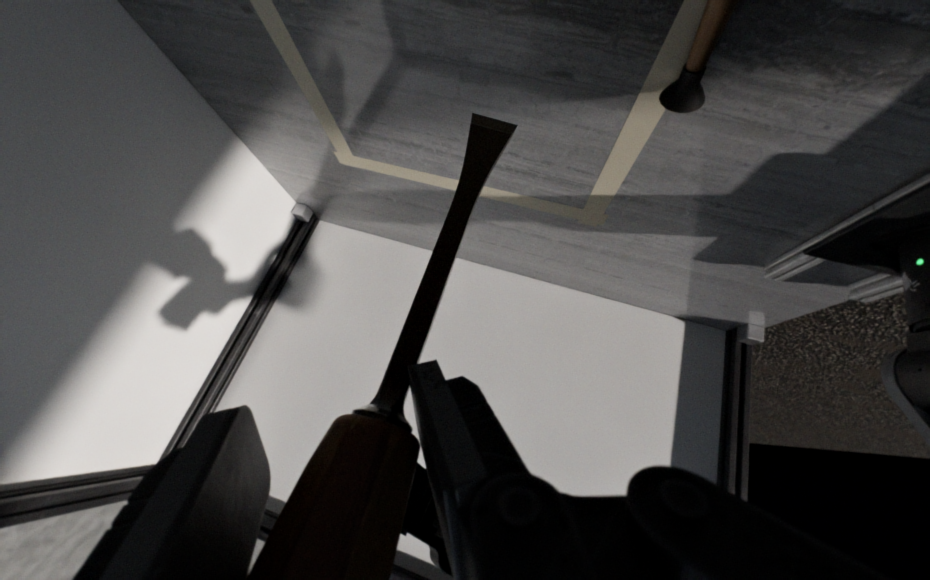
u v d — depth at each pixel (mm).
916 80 235
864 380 2810
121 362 502
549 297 712
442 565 149
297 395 662
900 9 207
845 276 430
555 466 598
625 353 663
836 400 3408
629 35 264
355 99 417
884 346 2262
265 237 700
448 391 68
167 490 52
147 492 56
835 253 364
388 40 332
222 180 576
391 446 69
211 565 51
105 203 432
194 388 636
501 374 659
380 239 781
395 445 70
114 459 531
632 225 469
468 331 693
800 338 2506
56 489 456
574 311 698
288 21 347
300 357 689
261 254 703
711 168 349
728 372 631
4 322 376
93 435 493
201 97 508
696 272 523
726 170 346
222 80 462
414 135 442
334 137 499
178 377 598
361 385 664
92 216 424
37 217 378
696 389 634
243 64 422
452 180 504
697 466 588
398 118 423
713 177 358
